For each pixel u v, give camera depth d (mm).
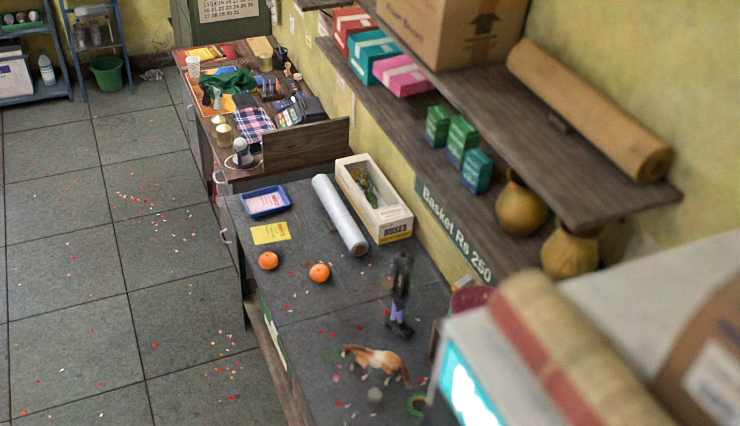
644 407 719
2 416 2847
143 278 3474
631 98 1402
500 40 1670
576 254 1450
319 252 2520
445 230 2337
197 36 3807
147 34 4935
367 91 2159
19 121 4520
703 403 730
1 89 4538
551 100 1499
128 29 4859
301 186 2815
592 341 781
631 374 761
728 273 1002
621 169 1378
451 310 1941
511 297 849
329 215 2629
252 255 2496
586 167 1379
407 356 2170
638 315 934
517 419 803
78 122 4534
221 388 2987
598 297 957
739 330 665
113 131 4467
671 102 1306
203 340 3185
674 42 1268
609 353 777
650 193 1321
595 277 987
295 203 2731
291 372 2677
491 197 1771
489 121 1498
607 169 1376
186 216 3849
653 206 1304
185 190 4025
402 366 2013
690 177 1302
